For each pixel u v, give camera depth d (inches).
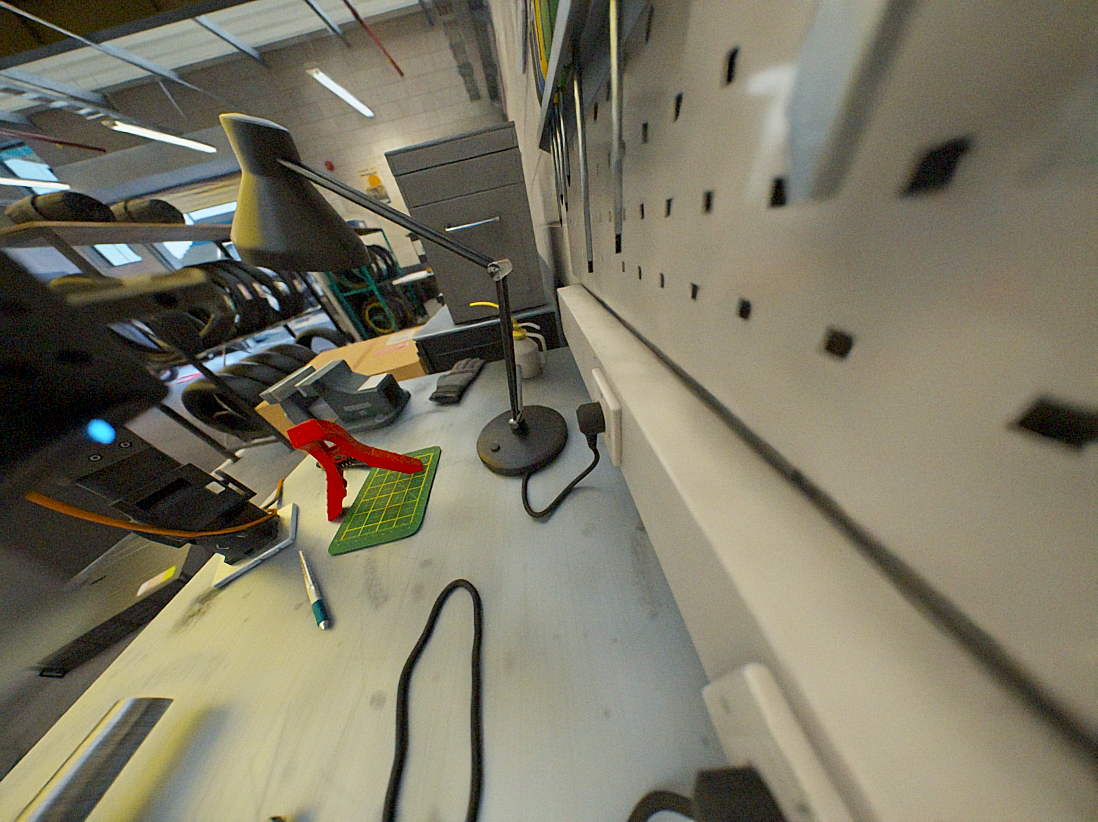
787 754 3.09
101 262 211.63
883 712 2.89
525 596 10.34
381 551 13.12
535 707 7.91
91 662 44.70
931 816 2.40
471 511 14.06
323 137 180.98
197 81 161.99
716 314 5.62
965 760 2.59
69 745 9.22
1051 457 2.07
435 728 7.94
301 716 8.72
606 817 6.27
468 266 28.99
